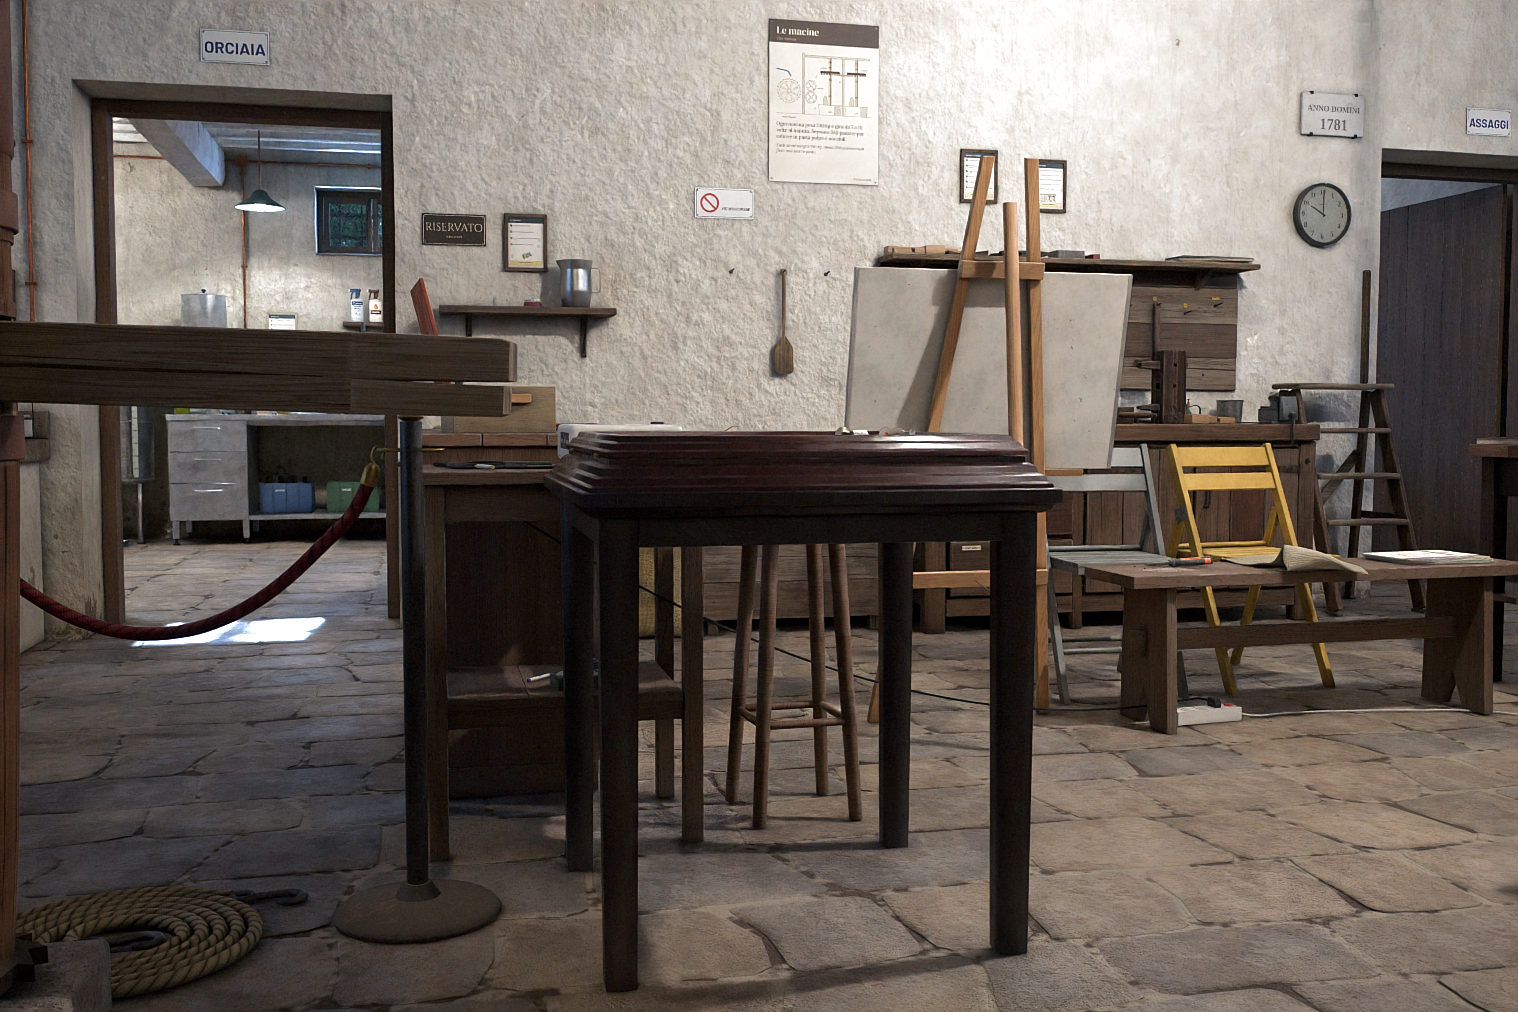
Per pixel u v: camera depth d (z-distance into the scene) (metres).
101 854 2.888
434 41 5.863
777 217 6.250
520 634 3.328
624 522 2.153
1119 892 2.667
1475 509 7.984
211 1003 2.155
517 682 3.046
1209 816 3.178
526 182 5.986
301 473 10.555
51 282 5.573
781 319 6.282
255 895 2.605
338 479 10.621
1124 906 2.591
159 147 8.804
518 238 5.981
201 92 5.794
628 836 2.187
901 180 6.375
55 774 3.522
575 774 2.769
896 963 2.324
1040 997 2.185
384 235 6.184
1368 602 6.864
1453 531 8.168
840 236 6.324
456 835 3.024
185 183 10.245
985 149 6.461
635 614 2.166
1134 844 2.967
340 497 10.157
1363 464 6.885
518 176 5.977
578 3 5.992
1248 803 3.284
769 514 2.190
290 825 3.093
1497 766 3.629
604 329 6.099
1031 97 6.499
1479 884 2.714
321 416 9.895
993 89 6.453
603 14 6.019
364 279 10.579
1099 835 3.030
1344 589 7.047
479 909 2.502
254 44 5.692
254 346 1.799
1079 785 3.445
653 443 2.180
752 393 6.272
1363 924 2.500
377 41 5.809
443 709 2.834
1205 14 6.681
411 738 2.501
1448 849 2.936
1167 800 3.309
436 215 5.900
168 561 8.708
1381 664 5.137
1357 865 2.826
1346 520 6.480
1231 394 6.832
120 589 6.040
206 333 1.800
